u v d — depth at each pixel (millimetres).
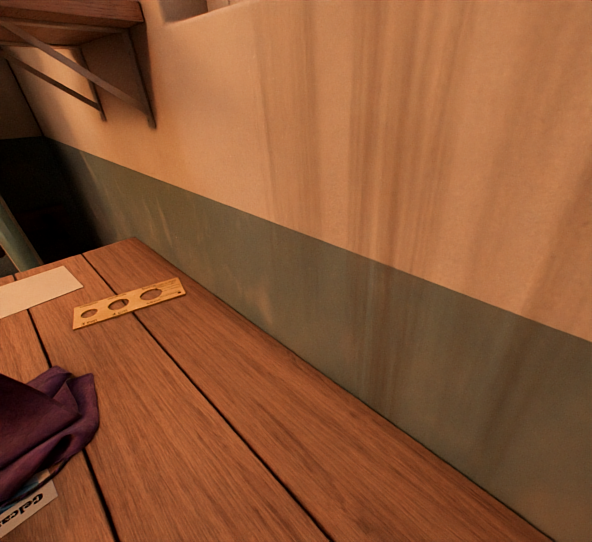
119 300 677
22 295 710
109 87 511
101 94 698
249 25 321
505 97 199
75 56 716
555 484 284
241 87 367
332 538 314
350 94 273
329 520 324
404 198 276
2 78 1278
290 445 393
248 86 358
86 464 385
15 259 1042
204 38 379
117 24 463
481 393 301
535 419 272
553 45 176
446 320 296
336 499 340
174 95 480
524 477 305
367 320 374
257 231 467
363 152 287
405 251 298
